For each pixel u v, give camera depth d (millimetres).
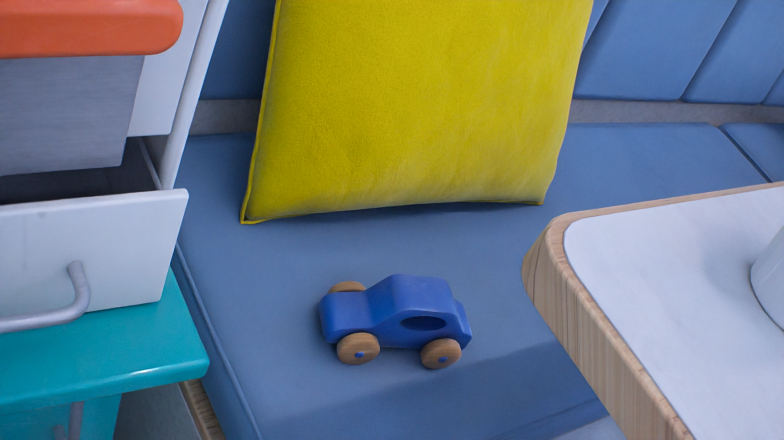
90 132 304
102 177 421
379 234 728
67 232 312
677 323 333
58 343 344
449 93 665
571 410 676
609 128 1078
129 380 350
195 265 619
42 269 321
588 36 969
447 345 619
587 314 318
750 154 1259
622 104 1203
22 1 203
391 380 614
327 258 680
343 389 589
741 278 383
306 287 647
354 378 600
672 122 1206
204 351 377
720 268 381
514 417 640
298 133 628
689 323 336
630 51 1036
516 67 700
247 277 628
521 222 832
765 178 1234
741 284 379
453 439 600
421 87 642
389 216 752
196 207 659
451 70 655
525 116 735
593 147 1017
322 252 682
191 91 337
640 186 997
